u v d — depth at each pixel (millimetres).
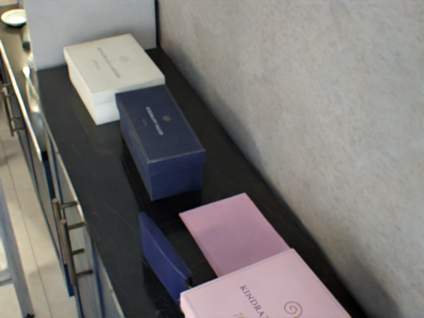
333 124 872
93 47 1325
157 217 1034
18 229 2276
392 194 781
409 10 671
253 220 1027
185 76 1420
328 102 871
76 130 1220
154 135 1067
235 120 1205
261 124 1097
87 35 1435
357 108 808
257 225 1019
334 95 852
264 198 1074
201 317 761
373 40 742
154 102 1146
